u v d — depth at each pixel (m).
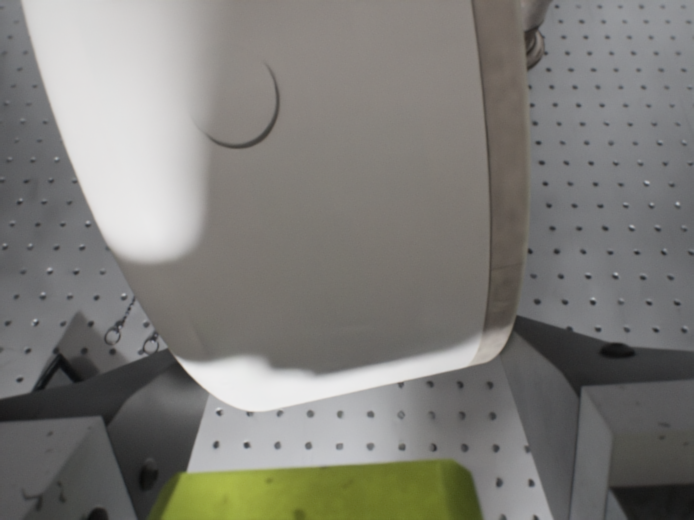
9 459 0.076
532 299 0.439
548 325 0.119
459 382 0.416
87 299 0.444
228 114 0.075
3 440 0.080
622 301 0.439
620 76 0.540
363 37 0.075
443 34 0.076
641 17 0.575
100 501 0.081
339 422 0.399
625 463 0.070
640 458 0.070
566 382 0.085
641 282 0.444
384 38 0.075
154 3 0.073
